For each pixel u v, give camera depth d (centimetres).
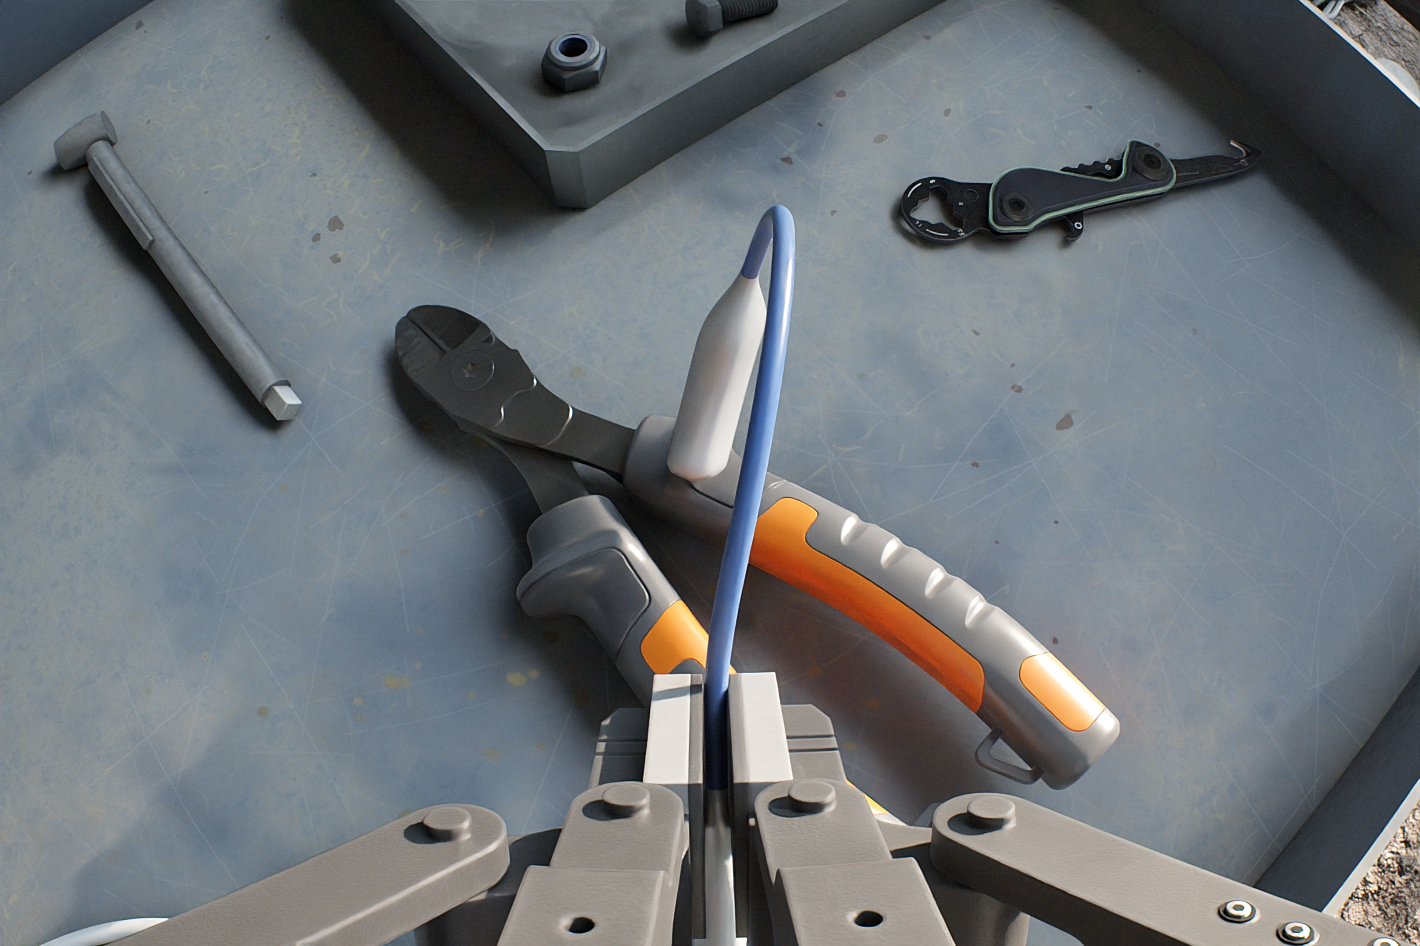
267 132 30.3
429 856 10.2
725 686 14.8
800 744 13.9
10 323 27.5
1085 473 26.6
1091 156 30.8
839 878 9.0
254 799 22.6
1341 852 19.5
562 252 28.7
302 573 24.9
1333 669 24.6
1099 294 28.8
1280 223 30.3
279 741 23.2
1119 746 23.8
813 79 31.6
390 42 31.9
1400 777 19.9
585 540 23.0
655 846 10.5
